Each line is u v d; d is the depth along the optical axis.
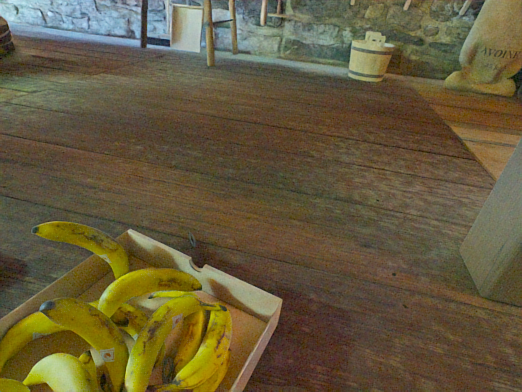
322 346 0.563
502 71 2.405
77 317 0.413
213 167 1.096
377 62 2.469
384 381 0.519
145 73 2.150
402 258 0.780
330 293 0.668
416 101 2.135
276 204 0.938
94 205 0.856
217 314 0.533
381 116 1.777
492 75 2.401
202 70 2.380
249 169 1.106
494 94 2.500
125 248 0.681
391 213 0.948
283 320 0.602
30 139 1.165
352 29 2.849
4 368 0.482
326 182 1.075
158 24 3.242
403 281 0.713
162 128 1.357
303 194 1.000
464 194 1.085
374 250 0.797
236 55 3.063
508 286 0.655
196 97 1.782
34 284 0.622
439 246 0.833
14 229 0.749
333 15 2.829
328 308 0.634
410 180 1.139
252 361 0.482
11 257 0.675
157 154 1.146
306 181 1.069
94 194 0.900
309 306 0.635
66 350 0.512
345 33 2.878
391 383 0.518
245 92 1.954
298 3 2.846
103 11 3.303
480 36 2.295
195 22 2.963
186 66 2.453
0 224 0.759
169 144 1.225
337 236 0.833
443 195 1.067
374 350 0.564
